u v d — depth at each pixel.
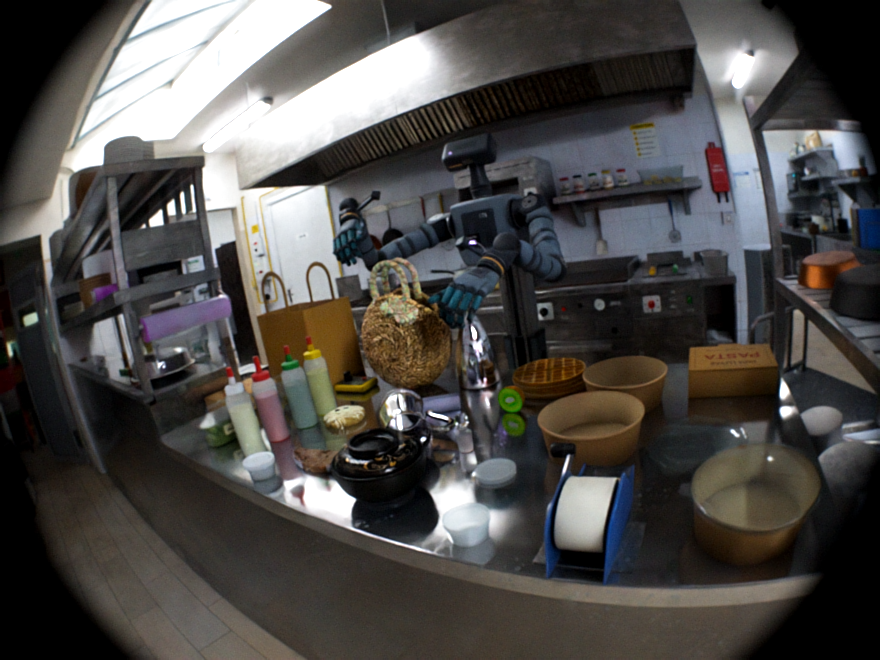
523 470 0.638
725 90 4.173
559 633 0.411
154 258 1.055
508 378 1.085
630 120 2.410
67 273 2.124
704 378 0.700
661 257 2.339
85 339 2.622
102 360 1.820
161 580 1.391
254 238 4.666
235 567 0.978
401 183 3.456
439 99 2.001
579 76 2.306
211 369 1.231
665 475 0.517
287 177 3.431
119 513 1.983
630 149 2.472
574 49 1.581
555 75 2.382
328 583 0.664
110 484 2.400
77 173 1.176
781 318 0.794
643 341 2.070
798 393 1.516
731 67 3.280
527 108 2.650
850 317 0.411
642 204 2.530
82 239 1.417
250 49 2.489
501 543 0.472
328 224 3.988
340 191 3.815
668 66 2.004
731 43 2.633
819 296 0.558
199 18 2.098
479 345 1.040
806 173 3.511
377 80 2.149
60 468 2.637
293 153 2.611
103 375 1.522
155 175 1.160
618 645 0.369
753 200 4.721
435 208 3.353
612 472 0.472
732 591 0.276
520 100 2.594
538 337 1.584
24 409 3.084
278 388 1.360
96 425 1.987
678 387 0.788
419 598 0.528
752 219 4.806
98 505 2.051
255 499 0.696
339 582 0.638
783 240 4.581
